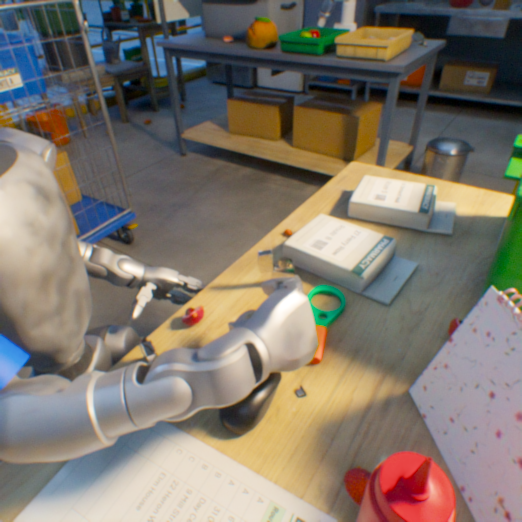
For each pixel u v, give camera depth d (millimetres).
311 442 444
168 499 401
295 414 471
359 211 804
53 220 519
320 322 572
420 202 777
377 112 2729
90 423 343
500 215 811
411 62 2060
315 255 652
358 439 445
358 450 435
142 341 506
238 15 2669
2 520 391
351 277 624
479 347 398
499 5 3362
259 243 756
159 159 3295
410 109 4148
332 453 434
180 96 4802
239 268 696
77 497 405
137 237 2367
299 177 2956
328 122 2662
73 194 2293
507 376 364
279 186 2849
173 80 2977
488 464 372
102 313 1860
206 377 349
